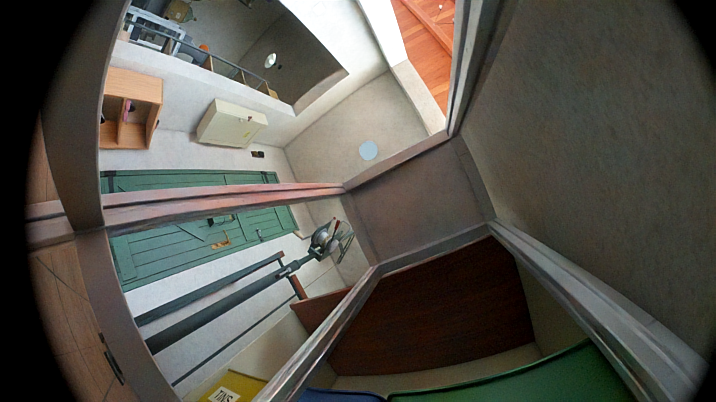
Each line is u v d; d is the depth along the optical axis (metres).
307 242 2.403
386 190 0.648
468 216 0.583
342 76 1.901
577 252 0.238
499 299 0.587
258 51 2.608
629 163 0.098
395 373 0.770
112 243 0.561
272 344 0.686
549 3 0.088
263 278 0.834
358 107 2.260
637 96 0.065
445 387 0.209
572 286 0.150
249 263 1.537
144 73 0.577
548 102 0.177
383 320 0.733
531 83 0.188
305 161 2.598
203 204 0.208
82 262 0.056
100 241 0.078
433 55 2.040
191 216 0.202
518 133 0.294
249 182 1.891
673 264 0.064
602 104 0.103
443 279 0.636
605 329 0.089
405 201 0.635
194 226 1.164
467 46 0.149
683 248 0.053
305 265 2.195
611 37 0.059
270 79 2.599
